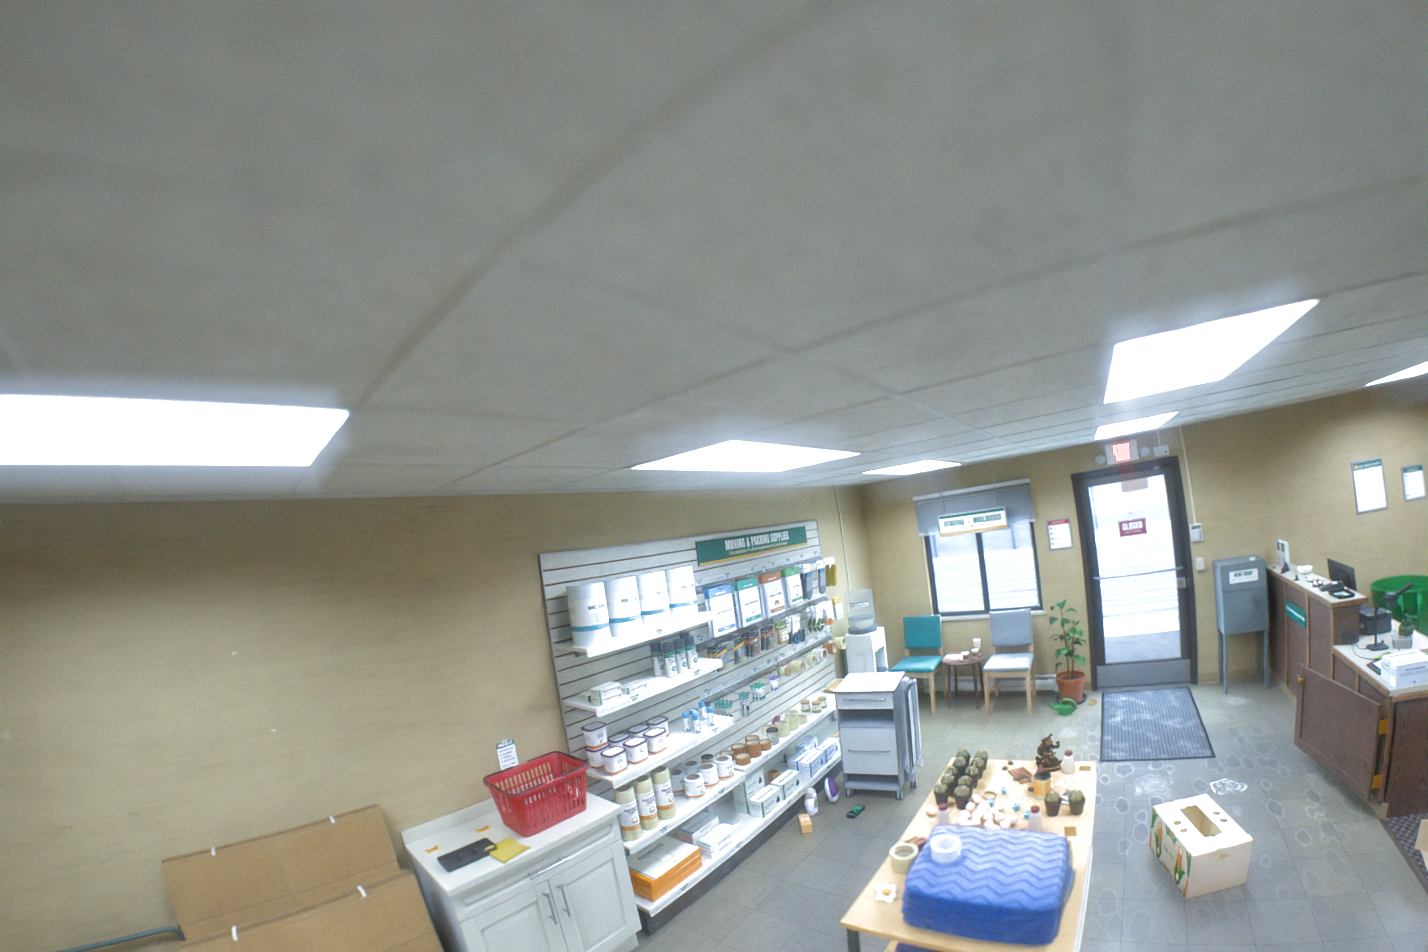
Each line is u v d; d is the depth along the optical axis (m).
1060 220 0.551
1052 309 0.871
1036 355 1.189
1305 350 1.278
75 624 1.018
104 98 0.166
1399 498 2.464
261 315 0.505
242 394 0.708
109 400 0.548
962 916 1.220
